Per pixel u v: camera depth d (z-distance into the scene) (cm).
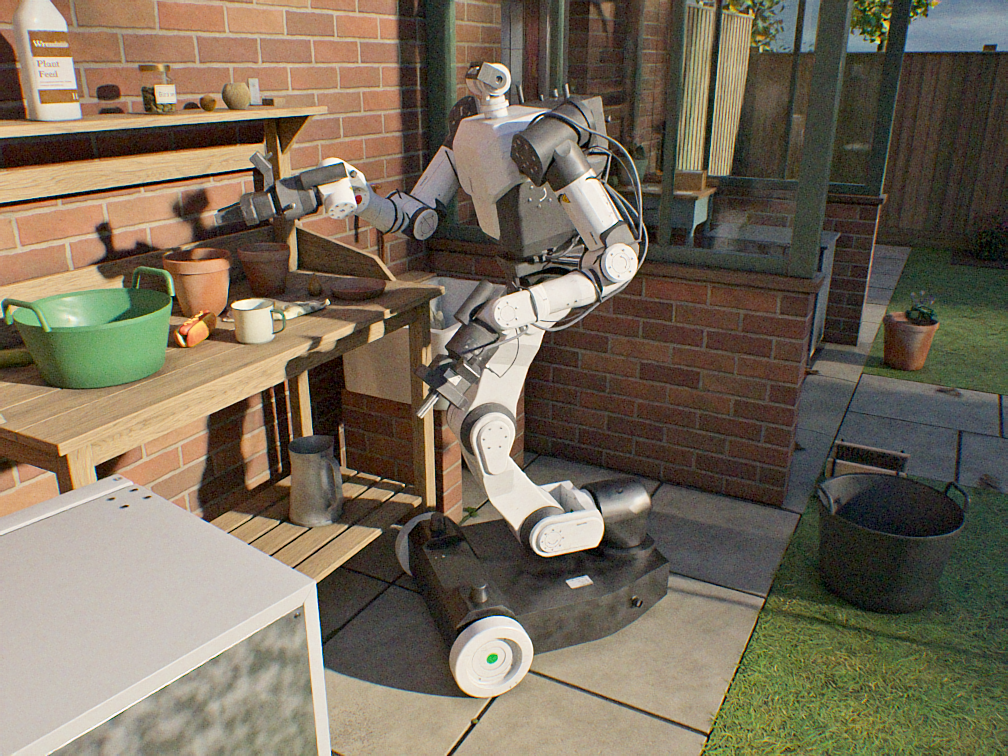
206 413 167.1
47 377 157.7
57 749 78.2
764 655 218.0
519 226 185.4
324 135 263.0
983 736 191.8
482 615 201.8
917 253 680.5
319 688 104.7
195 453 237.9
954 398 385.7
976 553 263.5
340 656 217.5
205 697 90.7
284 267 219.5
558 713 198.4
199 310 200.0
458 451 271.6
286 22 241.0
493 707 200.2
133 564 103.3
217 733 93.2
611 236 169.5
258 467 261.8
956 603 239.1
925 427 354.6
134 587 98.8
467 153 185.3
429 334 232.8
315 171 177.0
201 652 89.0
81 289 192.7
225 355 175.6
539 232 187.8
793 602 239.4
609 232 169.5
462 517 284.1
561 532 217.7
